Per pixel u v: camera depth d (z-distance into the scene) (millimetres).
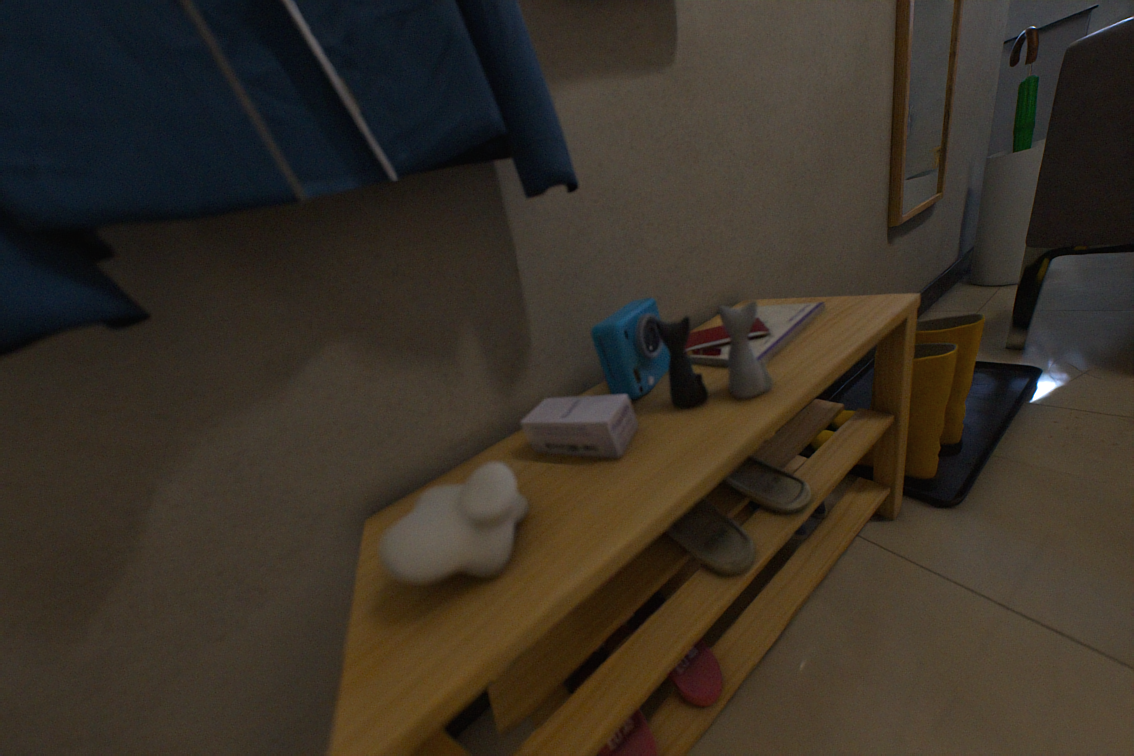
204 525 353
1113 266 1162
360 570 335
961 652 460
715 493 524
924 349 607
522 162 362
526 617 232
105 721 344
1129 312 937
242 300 334
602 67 474
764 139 670
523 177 373
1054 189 770
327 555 418
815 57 700
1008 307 1149
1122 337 865
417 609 269
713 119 594
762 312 578
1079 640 435
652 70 514
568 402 416
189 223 307
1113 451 626
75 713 332
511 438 489
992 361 942
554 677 369
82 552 313
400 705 208
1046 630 452
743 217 684
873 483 633
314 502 400
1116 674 402
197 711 382
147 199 237
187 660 368
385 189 375
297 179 289
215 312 326
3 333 202
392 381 417
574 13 441
